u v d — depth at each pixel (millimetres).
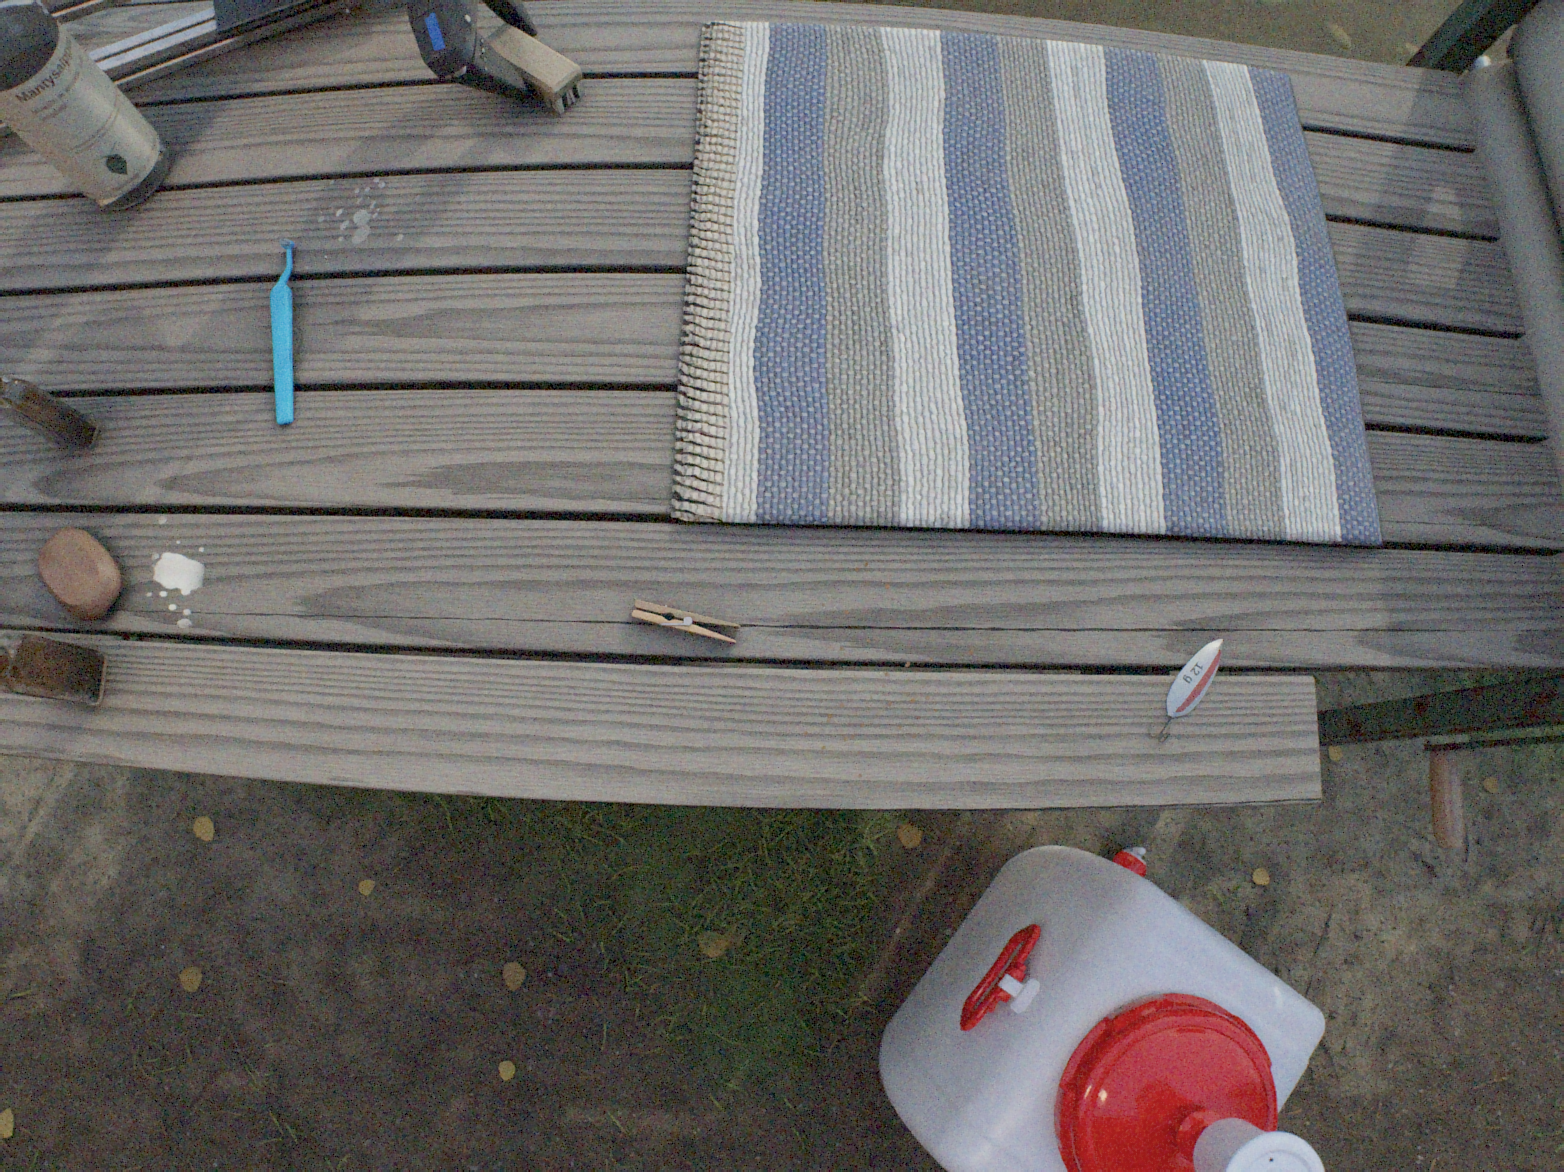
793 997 1318
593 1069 1286
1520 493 646
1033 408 645
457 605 618
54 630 623
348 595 619
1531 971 1316
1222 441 641
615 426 649
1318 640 617
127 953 1309
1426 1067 1278
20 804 1359
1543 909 1338
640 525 632
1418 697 820
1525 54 705
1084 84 718
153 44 703
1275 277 673
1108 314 664
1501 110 746
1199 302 668
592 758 595
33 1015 1281
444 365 660
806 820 1378
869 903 1350
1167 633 617
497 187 697
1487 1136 1255
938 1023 1048
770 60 718
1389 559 631
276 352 649
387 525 631
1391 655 614
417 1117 1264
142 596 617
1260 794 591
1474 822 1374
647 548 628
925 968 1327
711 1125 1270
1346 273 689
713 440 637
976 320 661
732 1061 1293
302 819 1371
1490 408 663
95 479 639
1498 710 711
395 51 733
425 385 663
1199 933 875
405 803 1377
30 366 662
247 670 606
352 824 1368
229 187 700
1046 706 605
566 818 1370
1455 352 674
